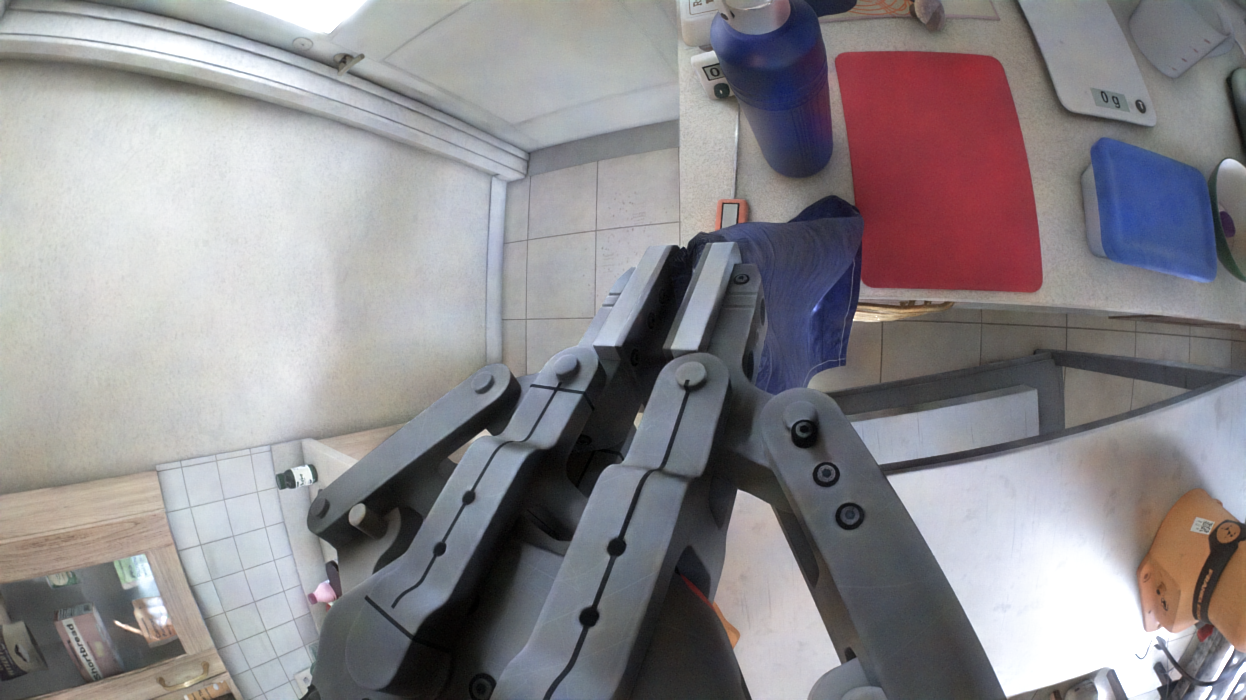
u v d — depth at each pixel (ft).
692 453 0.193
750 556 1.549
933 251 1.163
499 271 5.729
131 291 1.652
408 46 2.746
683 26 1.271
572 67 3.435
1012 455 1.111
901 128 1.164
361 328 3.861
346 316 3.686
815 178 1.321
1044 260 0.984
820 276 0.842
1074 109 0.800
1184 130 0.531
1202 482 0.612
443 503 0.193
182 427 2.108
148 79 1.317
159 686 0.905
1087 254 0.896
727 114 1.433
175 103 1.652
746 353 0.256
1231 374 0.587
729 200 1.405
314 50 2.375
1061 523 0.998
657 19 2.719
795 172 1.245
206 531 2.173
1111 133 0.763
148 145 1.540
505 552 0.186
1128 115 0.670
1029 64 0.890
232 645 2.092
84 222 1.141
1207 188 0.436
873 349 3.862
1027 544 1.064
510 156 5.190
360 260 3.788
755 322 0.277
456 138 4.310
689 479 0.170
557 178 5.325
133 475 1.595
